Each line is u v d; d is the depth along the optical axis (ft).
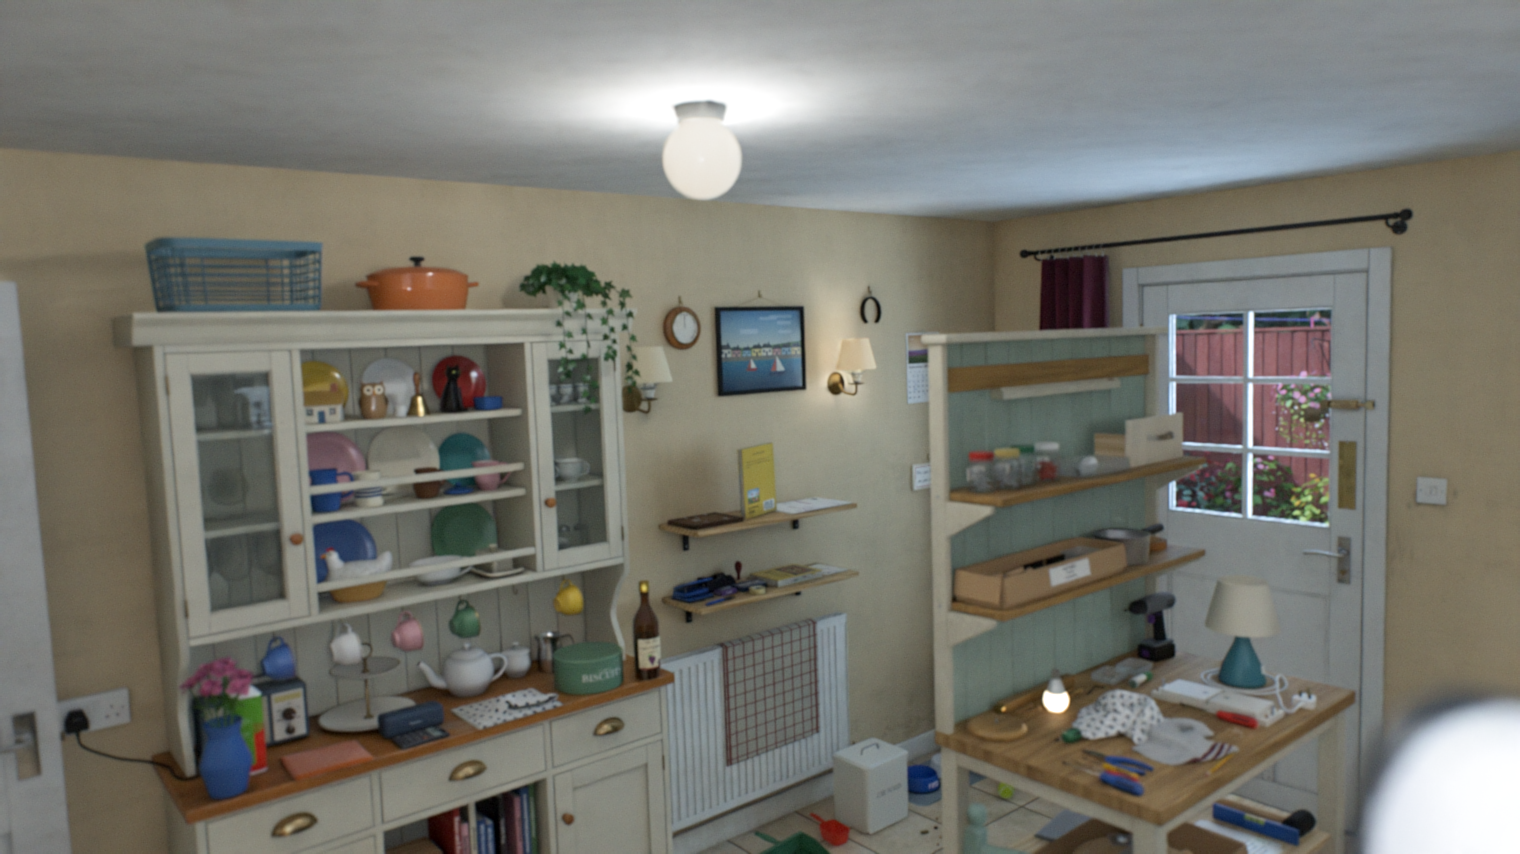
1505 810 1.393
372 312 8.335
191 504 7.685
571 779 9.373
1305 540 12.091
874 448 13.743
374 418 8.843
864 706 13.845
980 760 7.957
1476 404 10.637
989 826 12.470
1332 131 8.814
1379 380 11.277
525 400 9.458
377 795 8.233
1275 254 12.073
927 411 14.398
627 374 10.803
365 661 8.949
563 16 5.015
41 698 7.449
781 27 5.315
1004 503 7.692
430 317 8.676
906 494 14.195
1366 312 11.383
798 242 12.706
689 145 6.830
